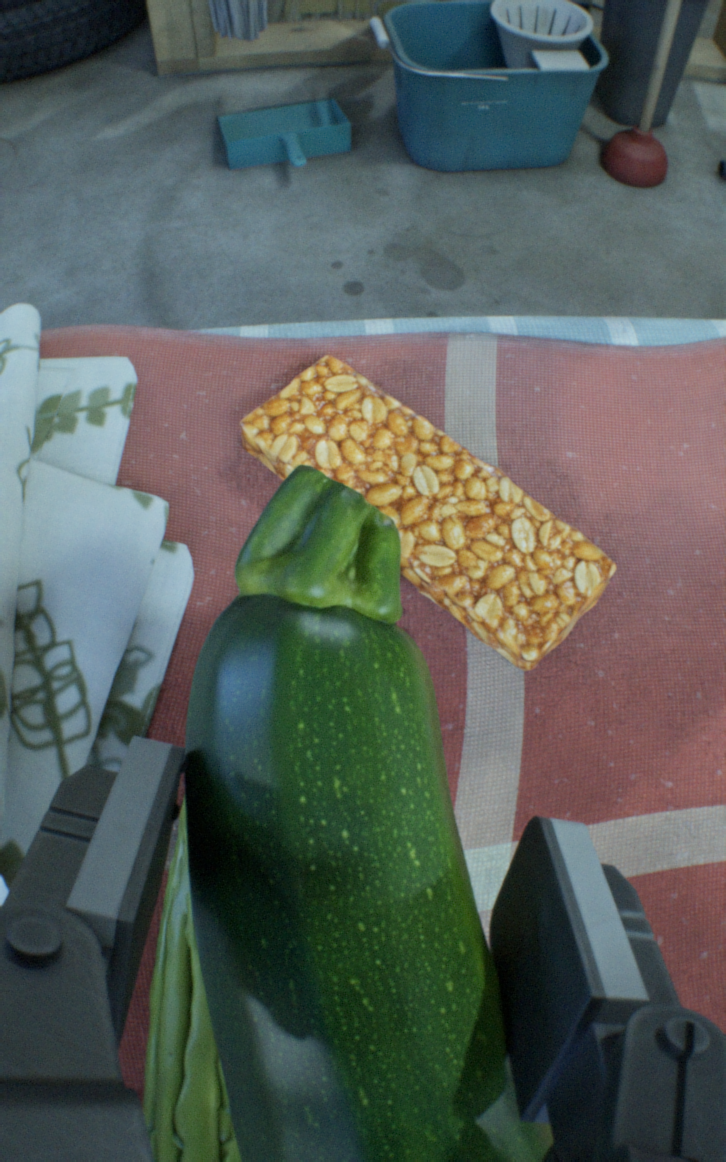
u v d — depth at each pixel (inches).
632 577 11.30
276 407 11.70
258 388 12.54
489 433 12.21
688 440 12.21
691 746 10.34
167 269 60.49
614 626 11.01
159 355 12.82
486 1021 4.14
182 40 68.50
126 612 10.72
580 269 60.54
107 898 3.38
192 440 12.18
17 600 10.73
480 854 9.84
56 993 2.80
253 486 11.86
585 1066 3.44
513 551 10.77
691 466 12.02
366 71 71.49
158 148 66.78
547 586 10.56
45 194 64.70
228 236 61.86
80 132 68.26
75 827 3.97
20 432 11.61
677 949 9.32
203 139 67.15
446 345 12.87
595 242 61.83
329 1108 3.83
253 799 4.26
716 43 73.21
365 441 11.45
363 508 4.81
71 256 61.39
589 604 10.74
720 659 10.81
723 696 10.60
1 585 10.47
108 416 12.26
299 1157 3.84
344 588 4.74
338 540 4.67
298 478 4.93
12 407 11.73
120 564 10.92
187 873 8.44
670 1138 2.71
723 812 9.98
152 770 4.28
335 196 63.70
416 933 4.14
